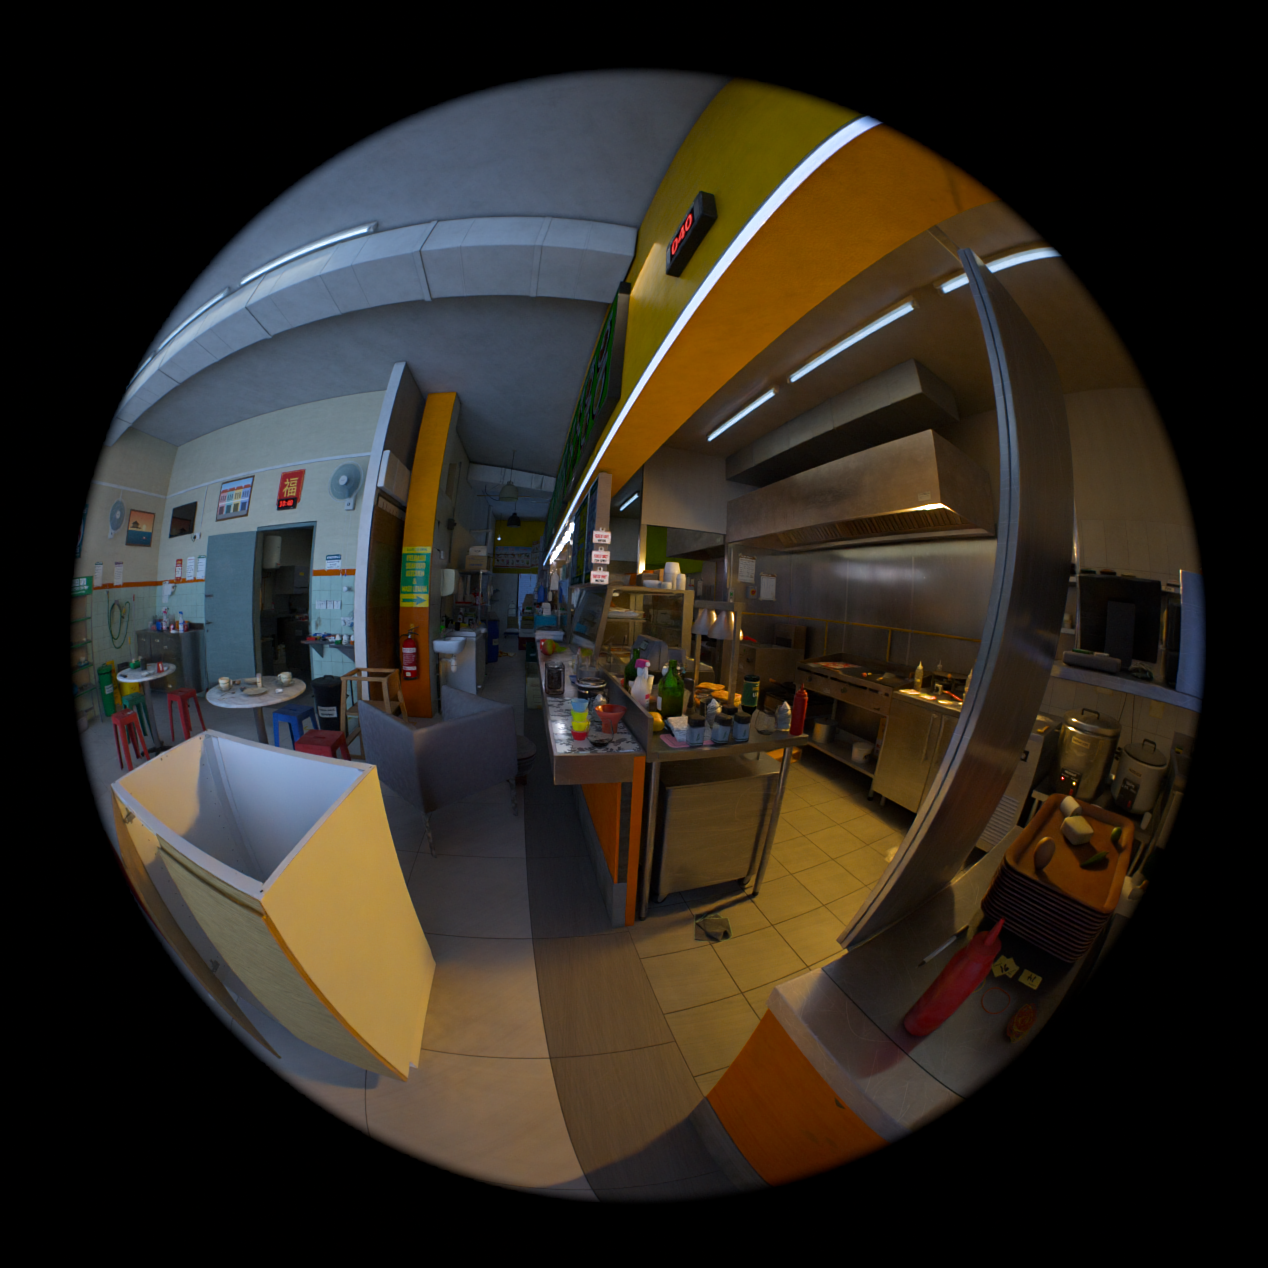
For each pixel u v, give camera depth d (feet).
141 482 4.264
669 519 13.317
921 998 0.671
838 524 11.012
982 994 0.571
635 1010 2.905
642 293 4.078
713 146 1.427
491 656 23.867
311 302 3.590
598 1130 1.157
